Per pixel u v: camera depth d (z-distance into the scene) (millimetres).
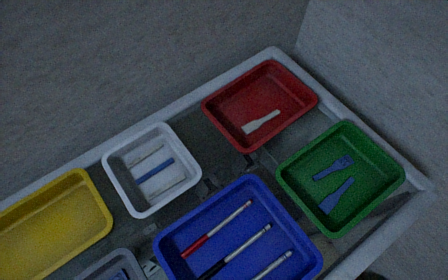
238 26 478
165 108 476
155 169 423
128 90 433
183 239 380
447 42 389
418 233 688
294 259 366
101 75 377
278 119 465
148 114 515
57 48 310
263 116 468
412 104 492
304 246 361
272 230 384
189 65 478
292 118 429
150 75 437
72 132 428
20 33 275
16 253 374
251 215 393
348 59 555
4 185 426
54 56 315
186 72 488
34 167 436
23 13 263
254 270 361
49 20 282
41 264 368
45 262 369
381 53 485
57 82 344
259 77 500
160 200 405
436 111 462
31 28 278
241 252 371
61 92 359
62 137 423
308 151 414
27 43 286
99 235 354
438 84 433
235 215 388
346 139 443
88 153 439
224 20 444
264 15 499
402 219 386
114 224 387
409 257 785
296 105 477
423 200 398
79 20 301
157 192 406
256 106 477
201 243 369
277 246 374
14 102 329
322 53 606
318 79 668
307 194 406
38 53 301
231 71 511
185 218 367
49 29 289
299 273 354
